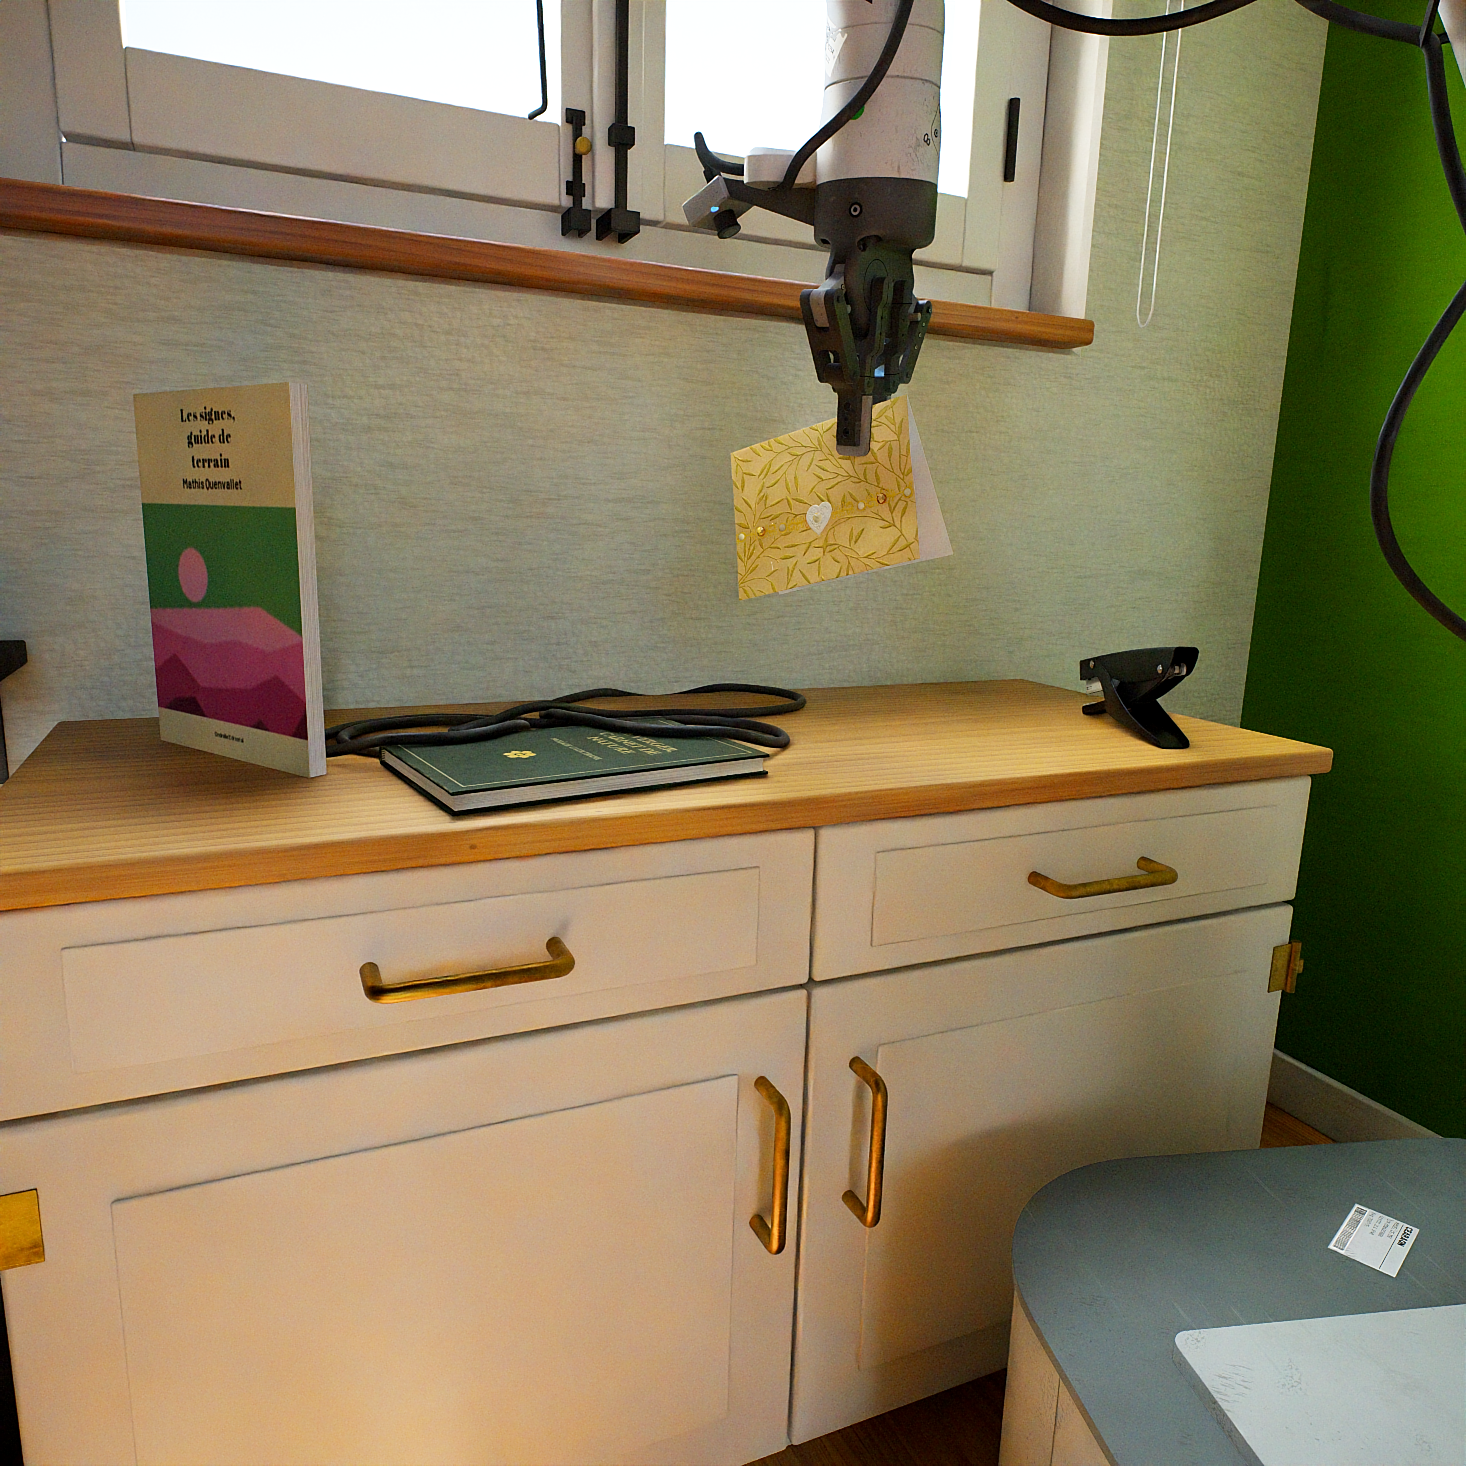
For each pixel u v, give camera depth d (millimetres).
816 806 647
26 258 756
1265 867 834
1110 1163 690
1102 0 1078
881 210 621
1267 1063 887
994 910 728
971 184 1126
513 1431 651
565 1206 635
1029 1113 780
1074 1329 546
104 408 793
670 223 1008
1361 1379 506
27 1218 515
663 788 653
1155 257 1158
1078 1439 510
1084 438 1166
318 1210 573
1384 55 1138
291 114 863
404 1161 588
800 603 1063
